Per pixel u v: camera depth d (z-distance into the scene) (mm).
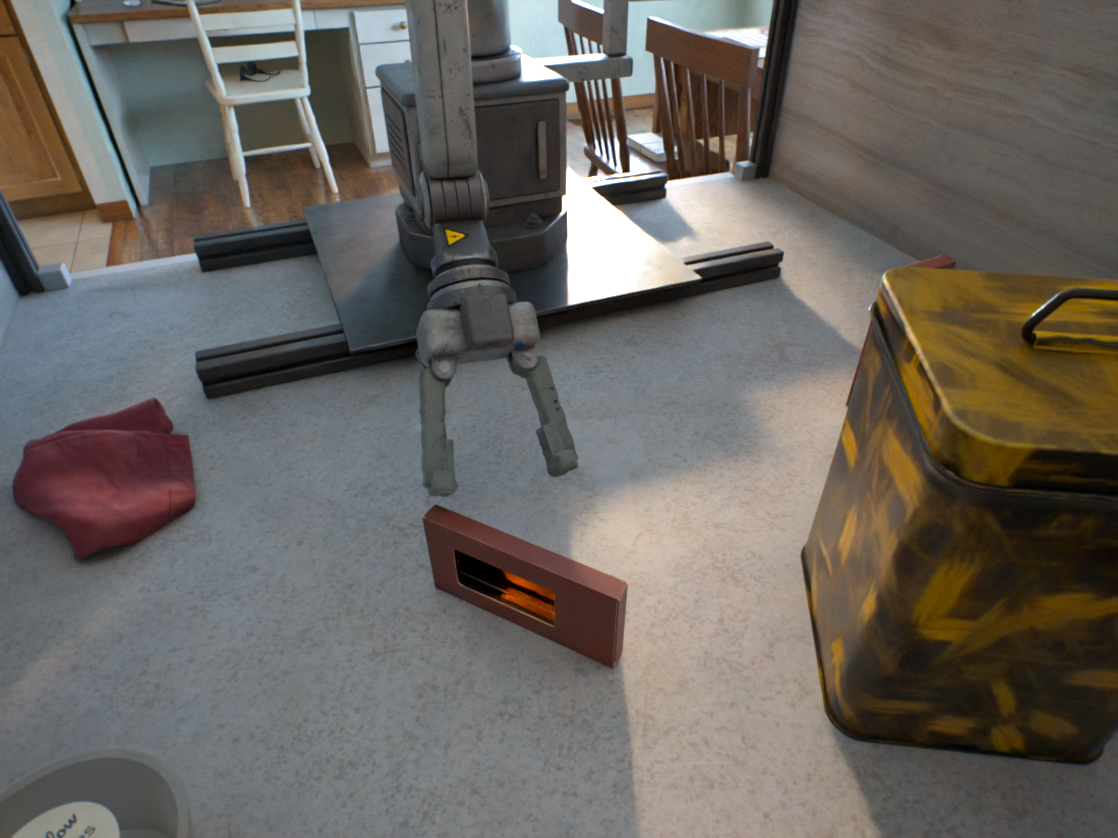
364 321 816
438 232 545
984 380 355
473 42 799
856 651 446
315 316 917
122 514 601
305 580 581
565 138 887
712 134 2766
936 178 1004
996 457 322
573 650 531
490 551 508
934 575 375
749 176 1326
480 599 552
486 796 448
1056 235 866
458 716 490
